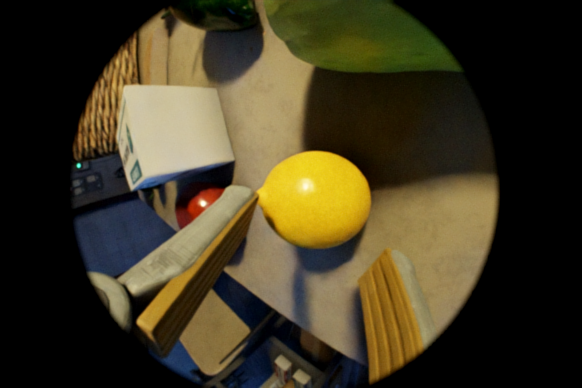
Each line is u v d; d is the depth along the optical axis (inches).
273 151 7.19
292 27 2.64
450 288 4.18
